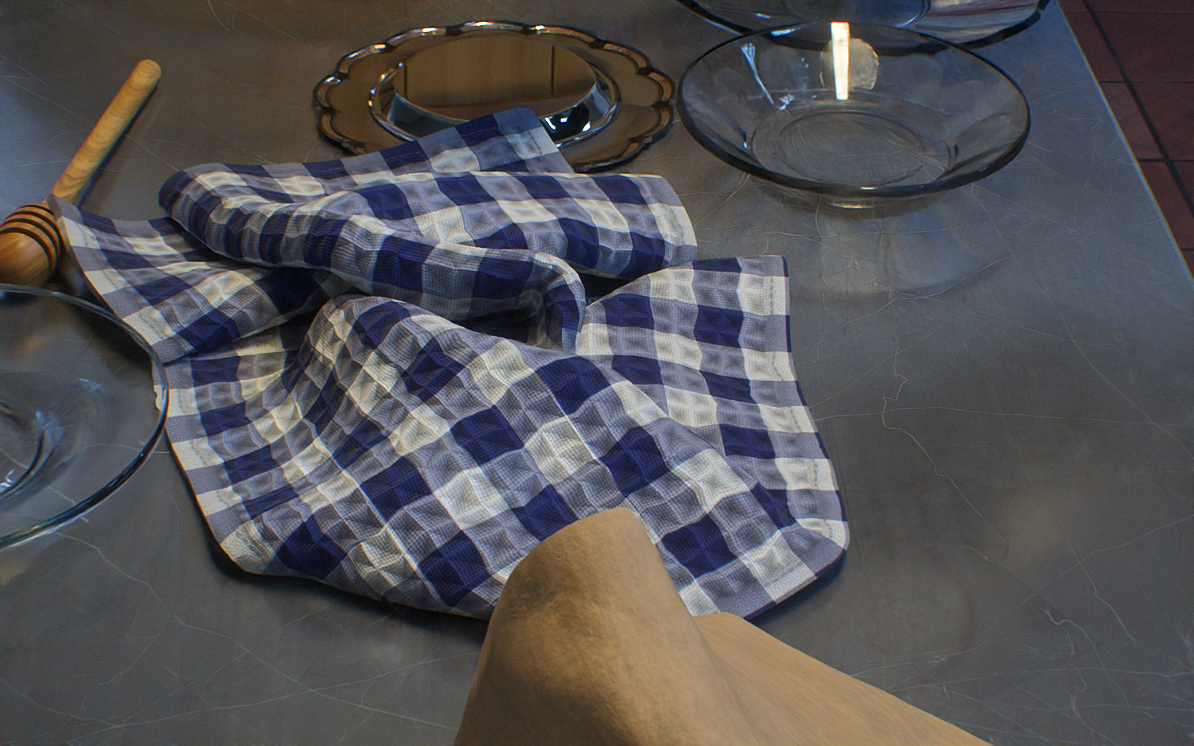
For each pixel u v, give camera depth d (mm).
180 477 666
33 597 619
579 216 723
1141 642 610
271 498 638
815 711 541
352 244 682
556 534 497
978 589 629
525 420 627
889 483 669
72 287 751
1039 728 582
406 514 612
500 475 620
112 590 622
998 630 614
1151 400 706
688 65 892
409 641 608
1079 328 740
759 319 722
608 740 485
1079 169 828
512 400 630
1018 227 793
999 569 636
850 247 779
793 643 609
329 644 606
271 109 857
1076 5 3110
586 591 491
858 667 601
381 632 610
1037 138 847
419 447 625
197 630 609
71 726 577
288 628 611
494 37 886
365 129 841
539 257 675
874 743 545
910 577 633
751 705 504
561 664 492
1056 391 709
